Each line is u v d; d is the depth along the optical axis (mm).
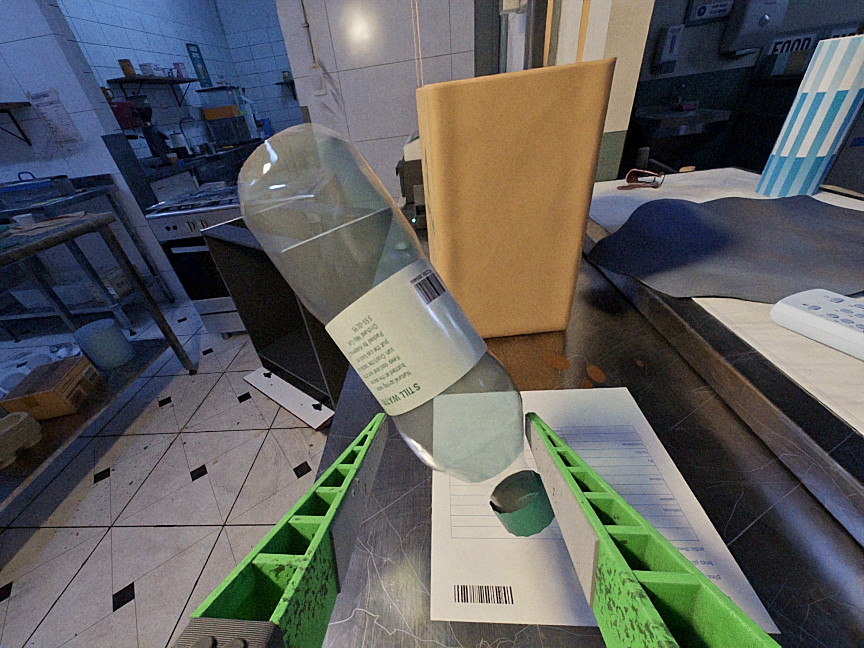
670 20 2193
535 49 725
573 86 279
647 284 411
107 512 1371
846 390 259
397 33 1918
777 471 252
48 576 1194
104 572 1183
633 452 277
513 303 392
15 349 2587
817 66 509
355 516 122
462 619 203
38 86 2141
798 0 2115
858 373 270
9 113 2223
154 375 2099
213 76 4511
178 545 1229
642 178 785
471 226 342
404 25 1897
